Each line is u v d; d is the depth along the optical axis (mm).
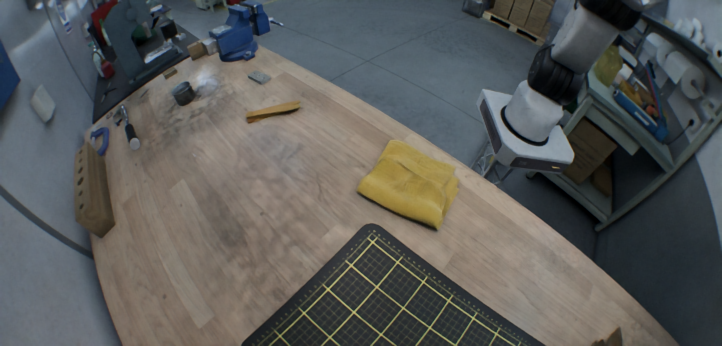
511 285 327
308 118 531
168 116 529
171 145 469
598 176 1275
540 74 554
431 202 398
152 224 351
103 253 292
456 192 433
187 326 259
